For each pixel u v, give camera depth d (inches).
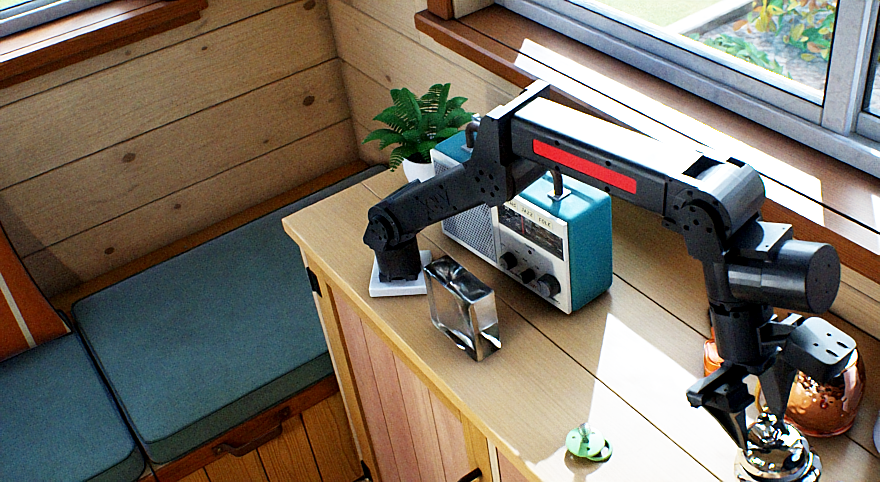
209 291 73.72
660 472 38.97
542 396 43.15
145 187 80.22
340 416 71.65
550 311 47.72
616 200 54.69
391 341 50.86
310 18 81.74
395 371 53.78
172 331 70.27
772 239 31.39
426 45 69.31
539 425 41.79
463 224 51.03
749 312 32.92
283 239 77.83
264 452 68.74
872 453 38.50
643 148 33.69
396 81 76.70
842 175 44.21
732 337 33.51
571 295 46.30
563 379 43.84
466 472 50.68
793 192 43.61
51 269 78.78
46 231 76.94
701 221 31.43
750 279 31.72
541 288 46.36
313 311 70.07
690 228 31.96
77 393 66.10
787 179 44.49
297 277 73.81
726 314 33.40
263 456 68.88
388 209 46.70
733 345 33.63
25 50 68.61
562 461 40.04
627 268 49.68
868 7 41.05
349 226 55.87
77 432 62.88
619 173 33.65
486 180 38.41
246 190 86.23
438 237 53.91
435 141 54.83
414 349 46.69
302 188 88.72
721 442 39.82
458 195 41.56
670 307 46.88
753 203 31.76
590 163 34.49
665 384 42.82
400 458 61.89
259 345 67.95
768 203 43.47
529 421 42.04
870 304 42.98
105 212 79.17
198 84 78.60
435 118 53.57
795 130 46.66
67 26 71.40
